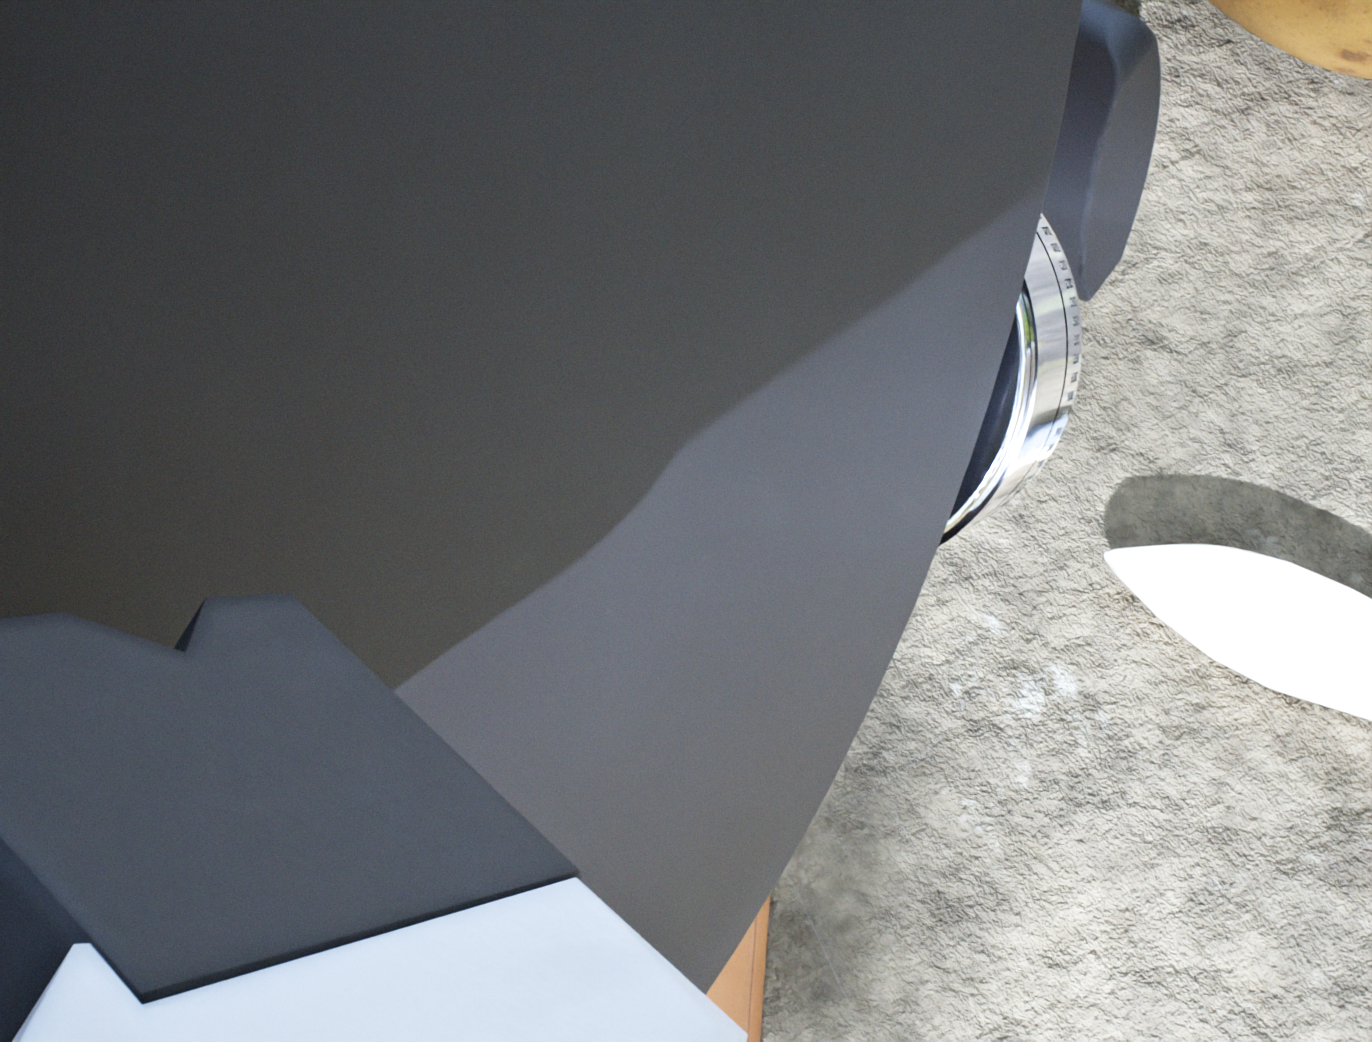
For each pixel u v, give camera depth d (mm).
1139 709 488
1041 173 140
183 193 68
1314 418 509
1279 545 499
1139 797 481
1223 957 470
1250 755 484
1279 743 484
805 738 139
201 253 69
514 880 56
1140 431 509
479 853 56
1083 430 510
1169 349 516
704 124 97
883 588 140
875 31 112
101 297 66
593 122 89
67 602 68
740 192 102
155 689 54
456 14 78
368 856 53
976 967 470
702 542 110
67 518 67
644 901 127
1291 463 505
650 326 98
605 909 57
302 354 75
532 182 86
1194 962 469
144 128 65
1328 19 500
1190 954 470
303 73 71
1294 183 529
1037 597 497
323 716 57
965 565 500
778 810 142
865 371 123
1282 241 524
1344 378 512
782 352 111
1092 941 471
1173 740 485
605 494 99
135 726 52
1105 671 491
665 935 135
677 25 93
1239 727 486
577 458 95
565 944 55
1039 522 503
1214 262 523
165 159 67
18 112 61
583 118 88
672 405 102
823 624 132
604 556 101
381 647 86
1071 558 500
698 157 97
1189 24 544
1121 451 508
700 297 101
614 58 89
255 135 70
